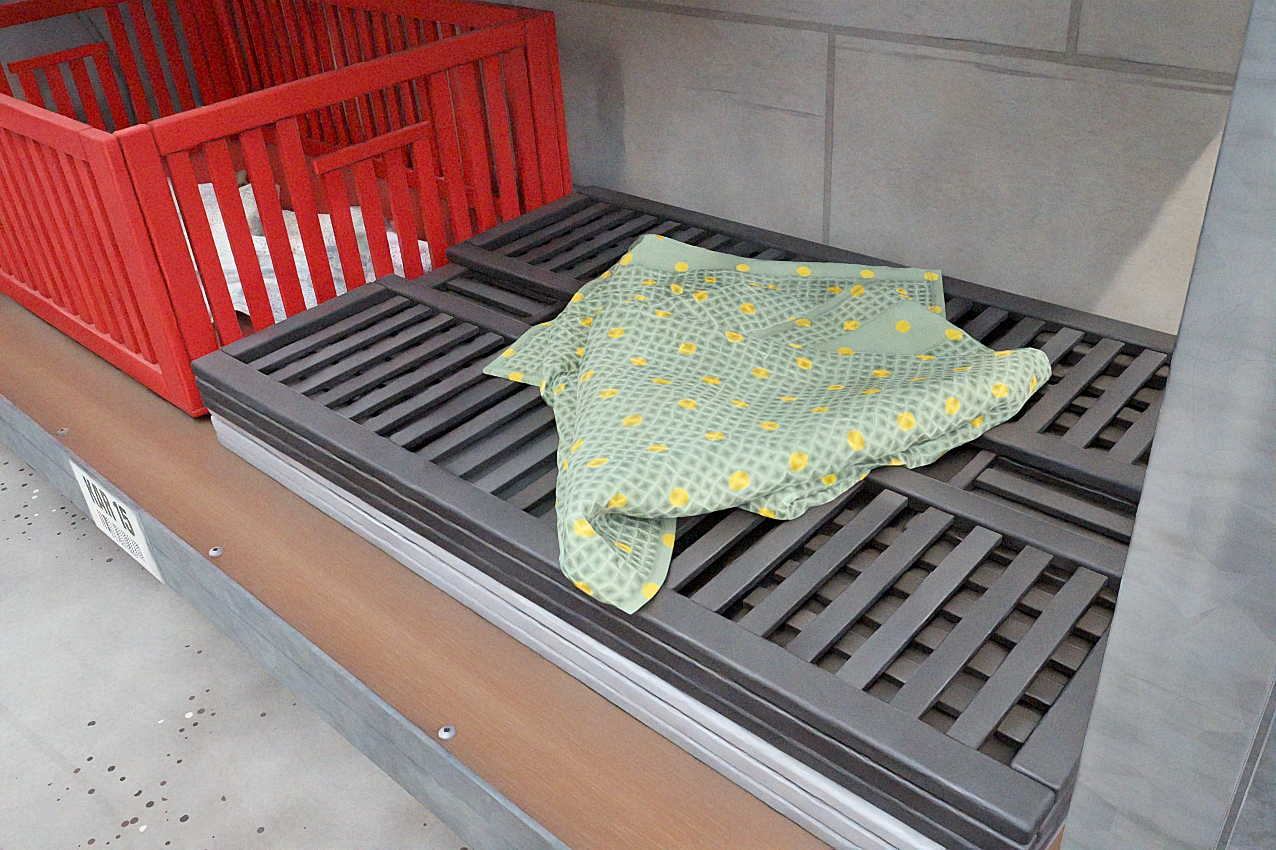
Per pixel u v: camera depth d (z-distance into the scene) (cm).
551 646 56.6
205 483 74.4
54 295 91.4
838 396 58.2
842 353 64.2
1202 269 17.8
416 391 71.5
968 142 84.9
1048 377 62.3
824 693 44.9
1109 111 76.5
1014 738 44.3
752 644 47.5
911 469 62.0
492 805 49.4
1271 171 16.4
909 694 44.9
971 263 89.4
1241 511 19.2
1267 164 16.4
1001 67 80.4
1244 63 16.1
